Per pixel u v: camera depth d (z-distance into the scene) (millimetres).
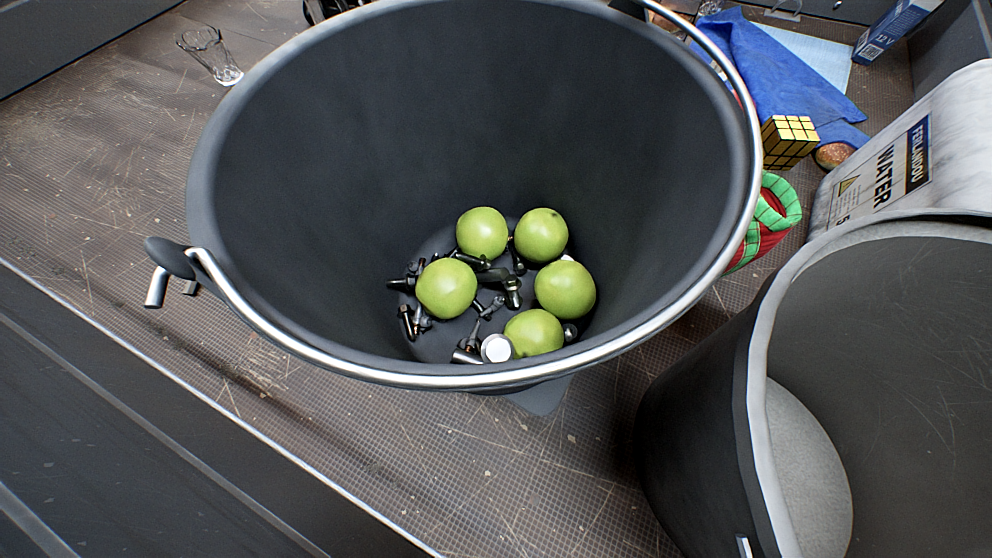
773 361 338
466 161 359
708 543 184
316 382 371
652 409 288
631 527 304
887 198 334
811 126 466
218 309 415
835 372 302
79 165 541
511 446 337
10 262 455
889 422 281
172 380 377
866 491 298
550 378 106
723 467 156
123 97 625
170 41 714
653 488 274
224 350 390
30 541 137
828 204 427
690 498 197
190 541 175
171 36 724
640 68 218
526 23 242
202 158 157
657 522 305
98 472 187
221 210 152
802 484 313
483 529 306
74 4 656
